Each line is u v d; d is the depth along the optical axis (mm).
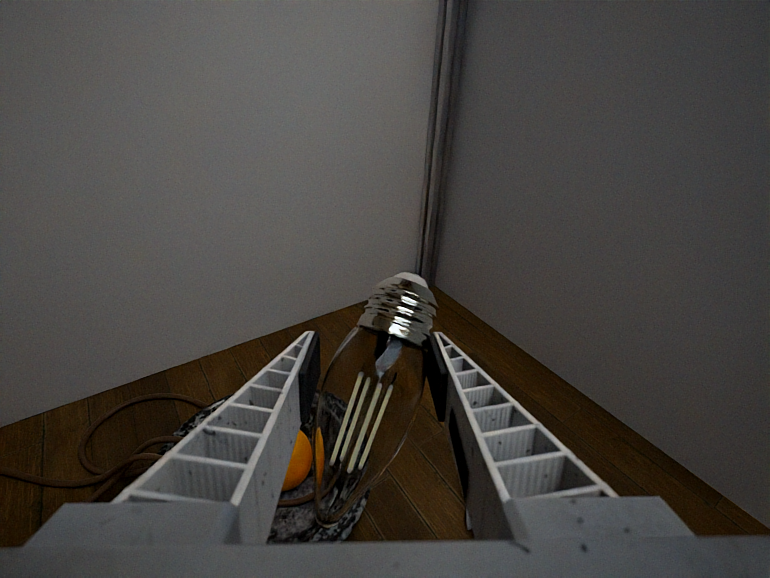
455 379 111
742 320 395
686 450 479
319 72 510
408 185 682
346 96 545
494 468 75
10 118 371
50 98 380
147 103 424
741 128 355
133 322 526
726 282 397
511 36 512
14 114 372
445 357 125
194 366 594
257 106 487
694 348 439
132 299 511
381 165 631
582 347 559
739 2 333
